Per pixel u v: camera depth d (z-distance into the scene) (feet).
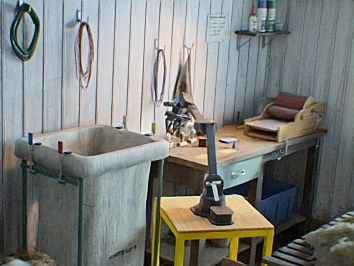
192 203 11.465
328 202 15.604
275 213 14.731
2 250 10.822
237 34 14.740
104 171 9.530
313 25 15.083
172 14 12.880
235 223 10.667
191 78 13.777
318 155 15.356
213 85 14.437
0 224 10.676
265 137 13.883
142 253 10.897
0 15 9.849
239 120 15.545
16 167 10.687
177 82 13.444
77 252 9.950
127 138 10.988
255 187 13.481
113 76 11.956
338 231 8.103
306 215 15.608
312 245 8.217
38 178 10.150
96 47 11.498
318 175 15.641
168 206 11.243
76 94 11.366
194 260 12.374
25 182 10.180
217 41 14.169
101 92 11.823
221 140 13.411
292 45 15.488
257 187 13.470
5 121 10.310
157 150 10.375
